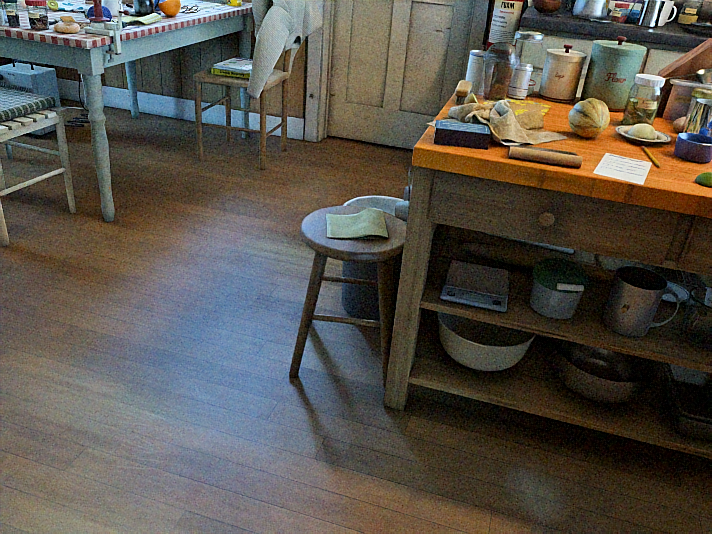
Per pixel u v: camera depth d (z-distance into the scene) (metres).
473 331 1.866
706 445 1.560
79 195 2.851
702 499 1.562
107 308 2.083
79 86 3.929
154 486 1.463
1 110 2.274
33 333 1.933
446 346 1.709
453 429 1.710
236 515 1.411
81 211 2.708
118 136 3.605
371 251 1.640
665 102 1.783
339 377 1.865
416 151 1.367
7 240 2.391
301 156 3.556
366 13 3.523
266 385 1.807
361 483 1.520
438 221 1.460
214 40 3.704
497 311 1.571
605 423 1.602
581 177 1.290
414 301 1.586
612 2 2.928
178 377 1.807
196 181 3.108
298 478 1.518
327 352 1.968
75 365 1.817
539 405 1.643
